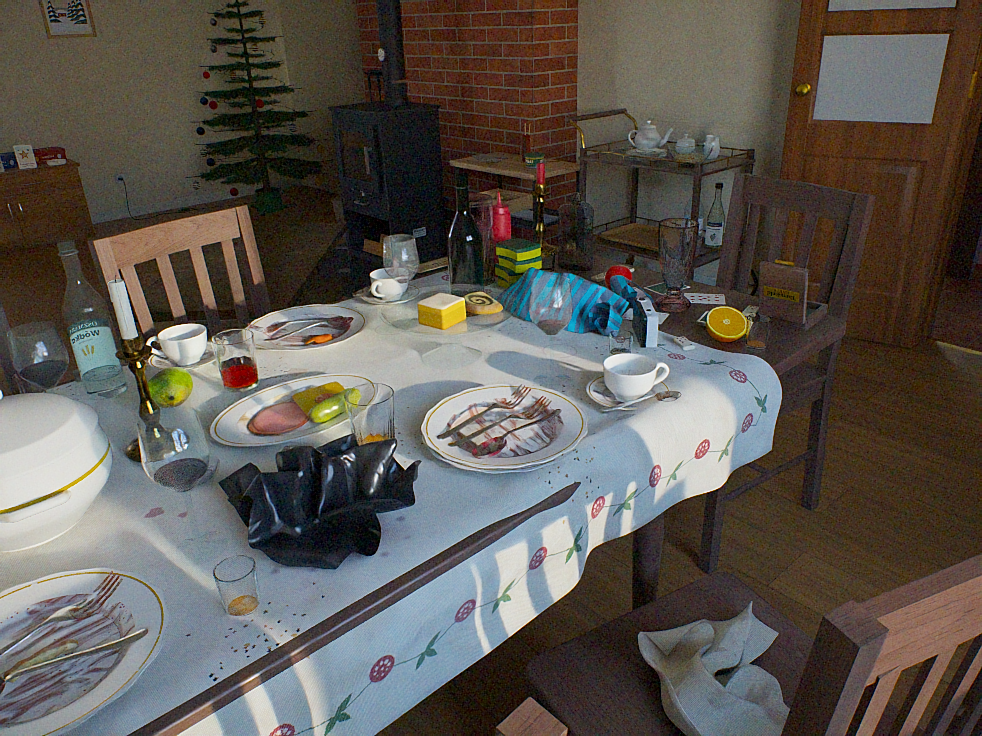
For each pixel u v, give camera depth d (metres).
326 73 5.994
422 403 1.274
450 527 0.957
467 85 4.323
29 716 0.714
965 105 2.786
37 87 5.264
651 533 1.379
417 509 1.001
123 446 1.178
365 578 0.876
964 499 2.238
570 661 1.151
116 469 1.118
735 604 1.248
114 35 5.485
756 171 3.547
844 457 2.465
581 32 4.044
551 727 0.508
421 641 0.898
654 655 1.125
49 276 4.565
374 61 4.901
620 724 1.046
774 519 2.183
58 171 5.098
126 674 0.736
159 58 5.729
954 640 0.651
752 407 1.283
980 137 3.710
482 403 1.215
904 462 2.427
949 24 2.715
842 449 2.509
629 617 1.229
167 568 0.906
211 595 0.865
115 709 0.720
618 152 3.761
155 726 0.707
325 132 6.278
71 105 5.433
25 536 0.911
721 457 1.256
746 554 2.048
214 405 1.294
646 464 1.122
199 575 0.896
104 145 5.652
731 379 1.285
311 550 0.893
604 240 3.819
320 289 3.669
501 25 3.987
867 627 0.579
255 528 0.919
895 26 2.801
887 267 3.129
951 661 1.696
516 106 4.086
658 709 1.067
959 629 0.647
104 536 0.969
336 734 0.844
